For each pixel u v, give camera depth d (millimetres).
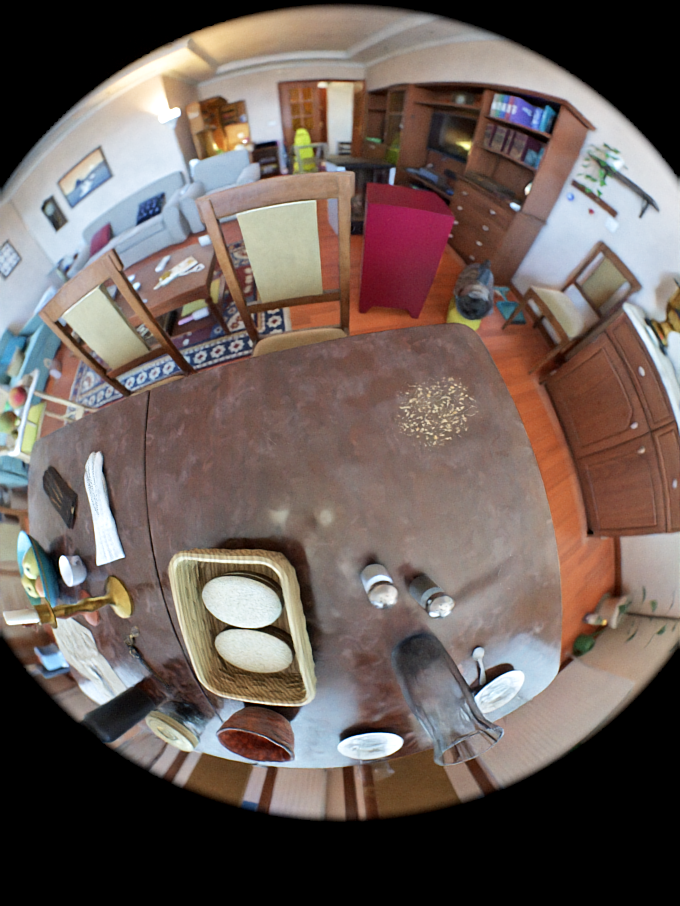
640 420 523
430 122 1161
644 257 347
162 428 343
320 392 369
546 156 448
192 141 1393
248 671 192
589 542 846
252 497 309
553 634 193
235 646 195
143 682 134
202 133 1372
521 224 999
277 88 1270
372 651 224
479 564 270
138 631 194
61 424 1103
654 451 433
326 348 400
